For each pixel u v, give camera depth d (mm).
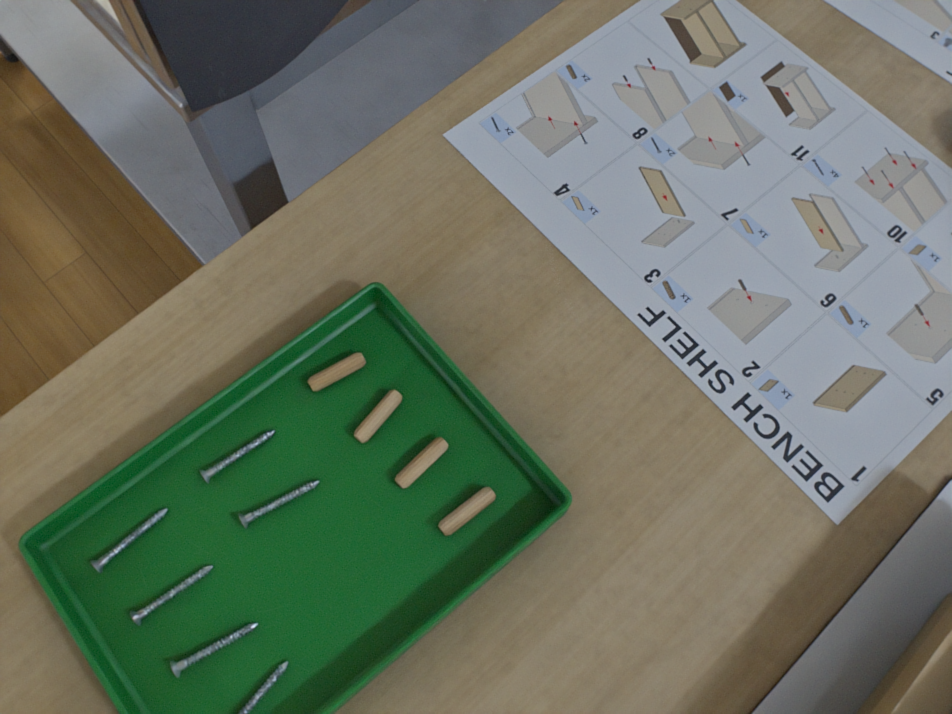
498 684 357
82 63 1179
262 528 381
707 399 408
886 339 419
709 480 392
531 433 402
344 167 465
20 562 380
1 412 1213
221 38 405
